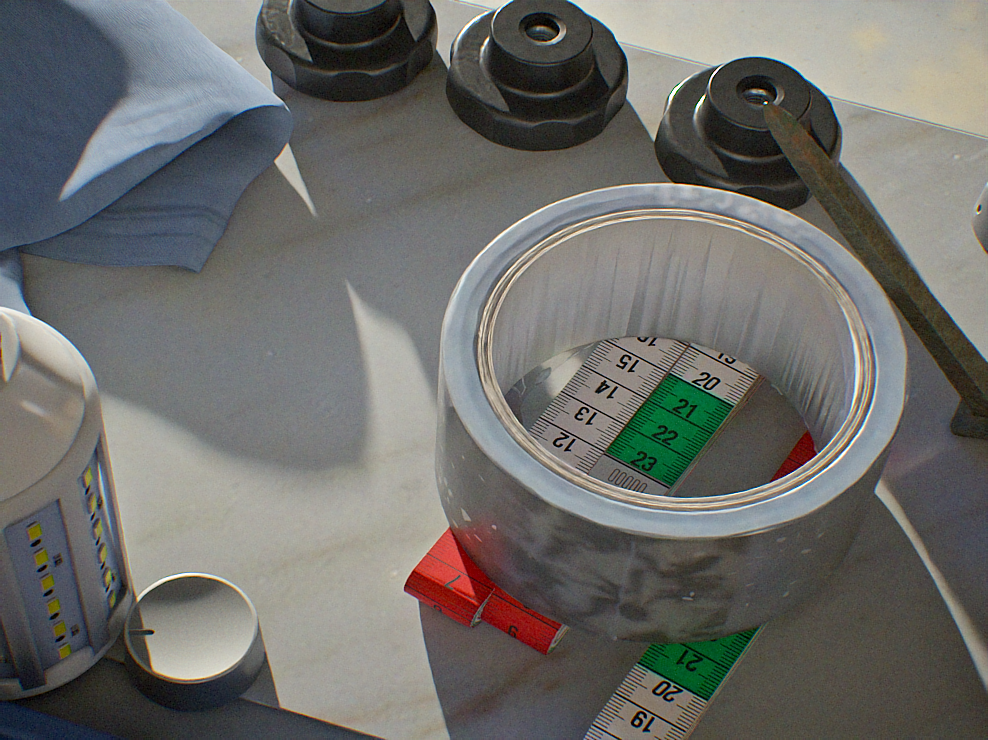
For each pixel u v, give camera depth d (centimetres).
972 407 58.6
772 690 55.1
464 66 63.6
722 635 54.3
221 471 57.7
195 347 59.8
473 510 53.4
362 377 59.5
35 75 63.1
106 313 60.2
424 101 64.9
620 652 55.5
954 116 170.1
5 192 61.3
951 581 57.1
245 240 61.8
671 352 59.2
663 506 50.3
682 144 62.5
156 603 53.9
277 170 63.2
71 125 62.5
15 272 59.7
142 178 61.6
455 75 63.5
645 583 51.7
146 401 58.8
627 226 55.0
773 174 62.0
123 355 59.5
